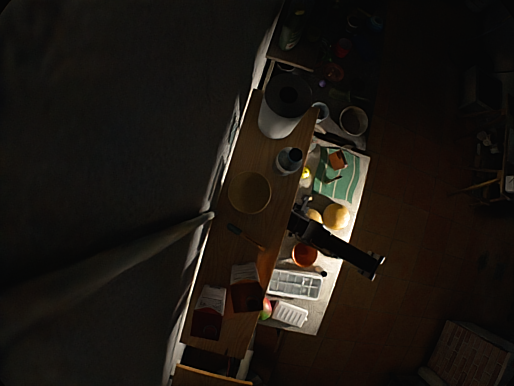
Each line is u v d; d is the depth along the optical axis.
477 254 2.311
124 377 0.247
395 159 2.276
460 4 2.379
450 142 2.313
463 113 2.331
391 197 2.268
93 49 0.085
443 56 2.337
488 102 2.030
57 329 0.105
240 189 0.671
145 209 0.217
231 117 0.612
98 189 0.129
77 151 0.100
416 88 2.304
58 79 0.072
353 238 2.245
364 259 0.861
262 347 2.194
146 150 0.182
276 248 0.852
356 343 2.233
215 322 0.620
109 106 0.116
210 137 0.429
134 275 0.233
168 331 0.569
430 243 2.281
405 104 2.293
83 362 0.141
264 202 0.673
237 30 0.340
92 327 0.153
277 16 0.953
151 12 0.114
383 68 2.291
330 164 1.330
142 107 0.152
